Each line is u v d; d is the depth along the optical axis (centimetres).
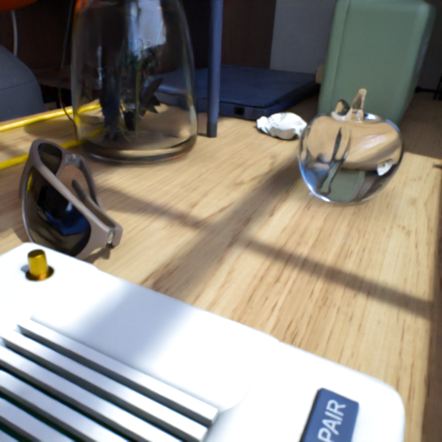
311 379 11.1
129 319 12.9
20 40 133.0
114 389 10.6
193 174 35.1
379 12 44.7
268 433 9.6
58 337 12.2
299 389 10.8
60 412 10.0
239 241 25.3
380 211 30.0
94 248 21.3
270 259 23.6
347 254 24.5
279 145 43.5
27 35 134.8
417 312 20.0
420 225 28.2
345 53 47.7
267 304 20.0
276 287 21.3
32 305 13.3
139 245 24.4
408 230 27.5
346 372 11.4
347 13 46.2
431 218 29.3
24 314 13.0
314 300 20.4
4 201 28.9
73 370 11.1
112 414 10.0
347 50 47.5
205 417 10.1
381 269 23.2
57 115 49.9
